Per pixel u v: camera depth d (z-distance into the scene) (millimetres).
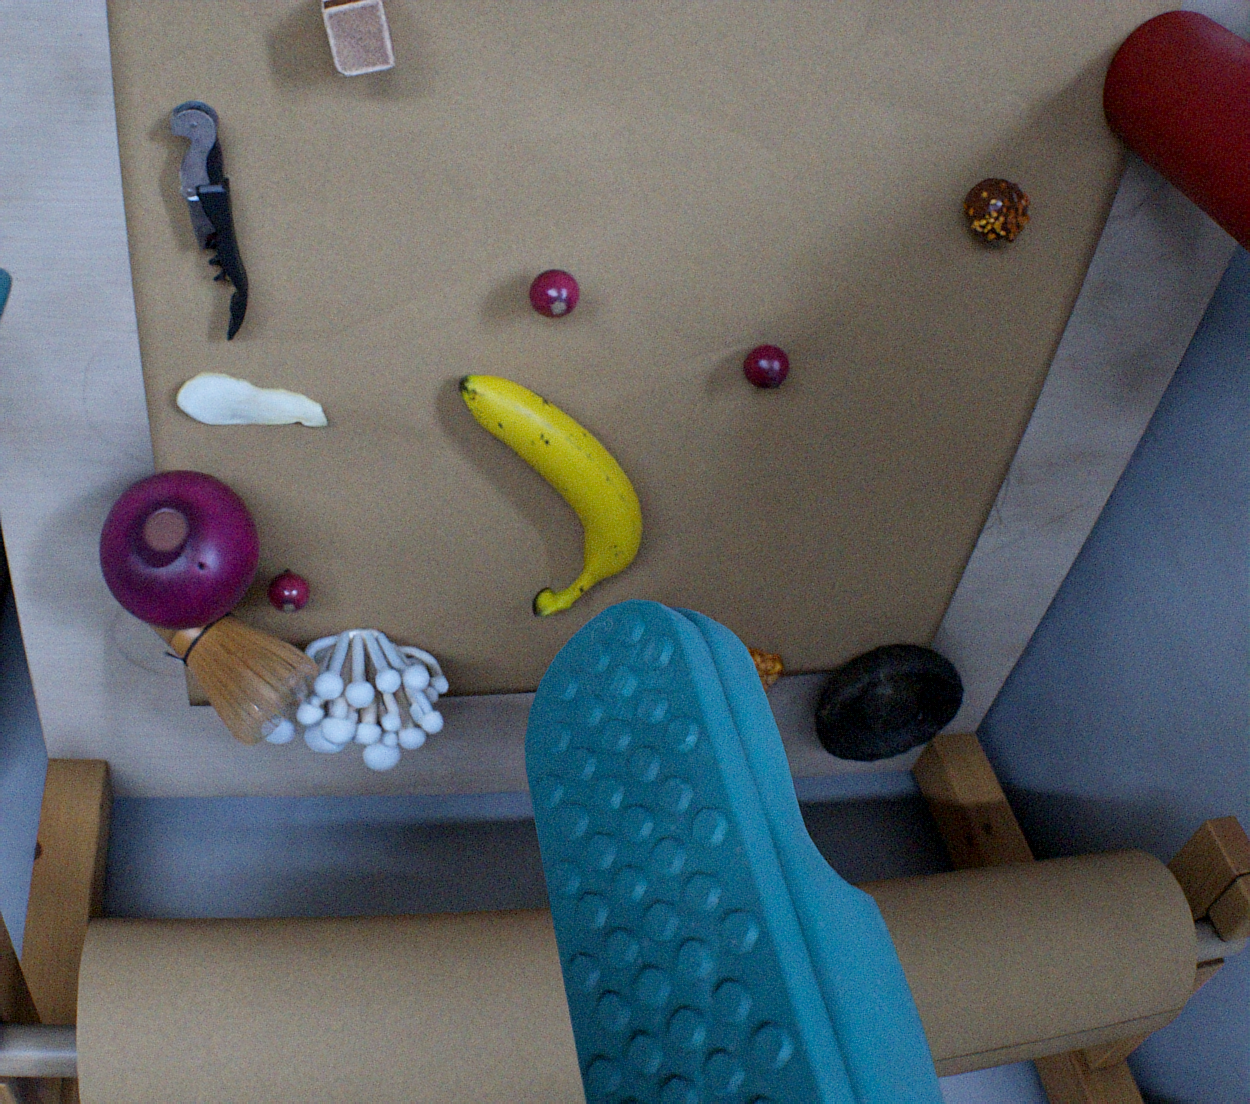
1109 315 650
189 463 622
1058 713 869
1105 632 819
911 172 574
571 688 102
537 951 503
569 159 545
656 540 708
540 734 103
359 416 619
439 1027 472
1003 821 829
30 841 775
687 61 522
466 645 742
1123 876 571
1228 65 485
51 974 640
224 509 589
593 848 90
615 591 730
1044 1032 530
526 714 794
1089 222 607
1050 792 871
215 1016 457
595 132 538
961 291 624
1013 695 930
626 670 97
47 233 528
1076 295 637
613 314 602
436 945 500
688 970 78
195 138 498
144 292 555
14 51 473
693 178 560
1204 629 717
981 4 521
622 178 555
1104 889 562
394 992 478
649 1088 76
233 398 595
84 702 728
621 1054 79
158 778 785
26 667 892
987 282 623
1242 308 690
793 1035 69
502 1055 473
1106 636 818
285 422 610
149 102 497
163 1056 446
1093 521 760
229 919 511
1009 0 521
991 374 665
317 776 806
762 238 586
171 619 580
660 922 82
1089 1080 668
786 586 751
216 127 508
